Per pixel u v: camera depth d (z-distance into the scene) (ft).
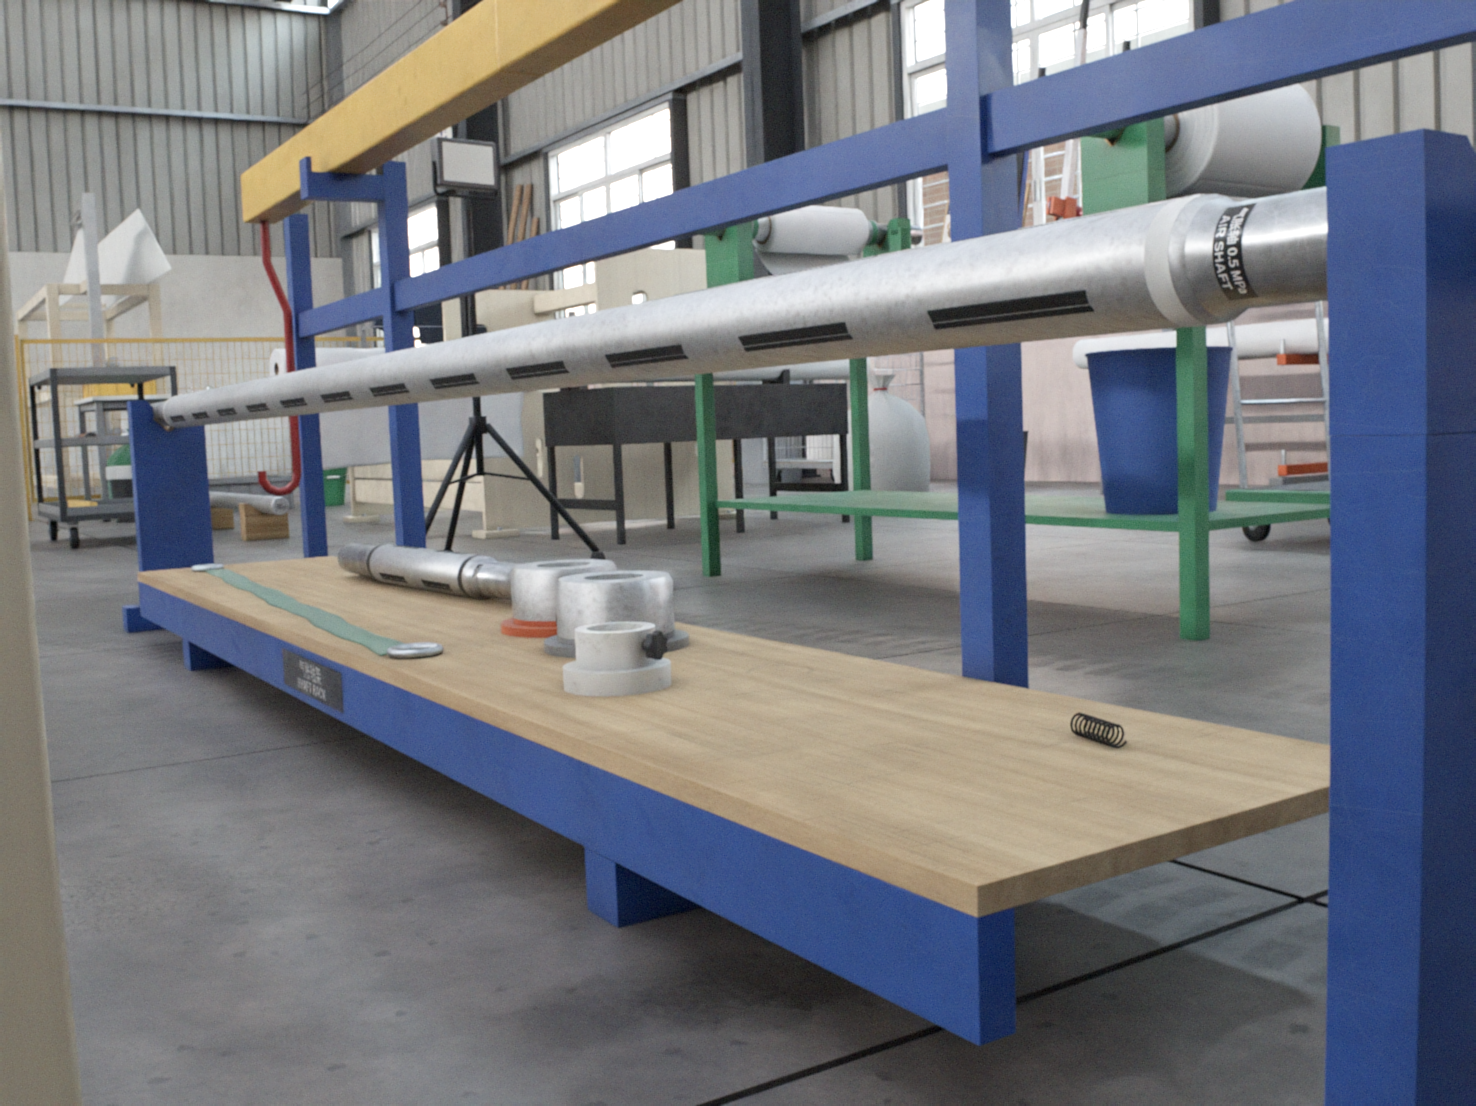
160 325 34.807
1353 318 2.122
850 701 4.600
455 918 4.211
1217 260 2.540
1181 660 8.073
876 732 4.127
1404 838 2.117
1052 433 30.218
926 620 10.095
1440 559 2.074
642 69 44.699
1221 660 8.018
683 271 21.350
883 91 34.843
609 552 16.744
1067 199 11.893
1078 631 9.306
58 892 1.447
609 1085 3.089
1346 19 3.548
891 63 34.637
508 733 4.645
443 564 8.018
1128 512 9.691
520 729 4.558
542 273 7.749
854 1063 3.153
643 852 3.905
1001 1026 2.795
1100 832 3.049
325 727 7.108
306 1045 3.341
